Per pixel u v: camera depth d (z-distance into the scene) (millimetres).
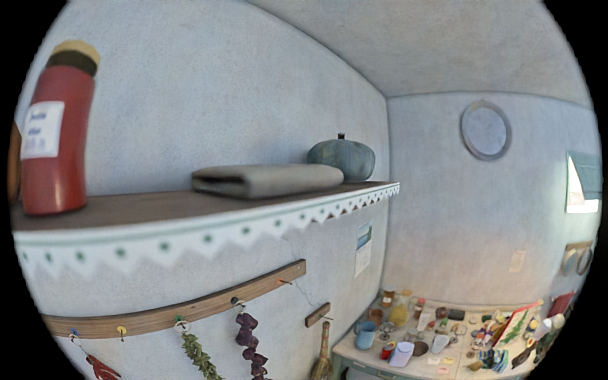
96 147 218
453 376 383
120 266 90
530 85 472
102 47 167
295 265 634
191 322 362
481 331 548
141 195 265
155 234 118
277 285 572
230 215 173
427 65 798
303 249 700
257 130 536
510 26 217
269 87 558
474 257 967
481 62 571
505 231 806
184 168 386
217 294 420
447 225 1138
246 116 506
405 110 1314
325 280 821
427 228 1243
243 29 458
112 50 193
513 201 772
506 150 787
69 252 52
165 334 293
